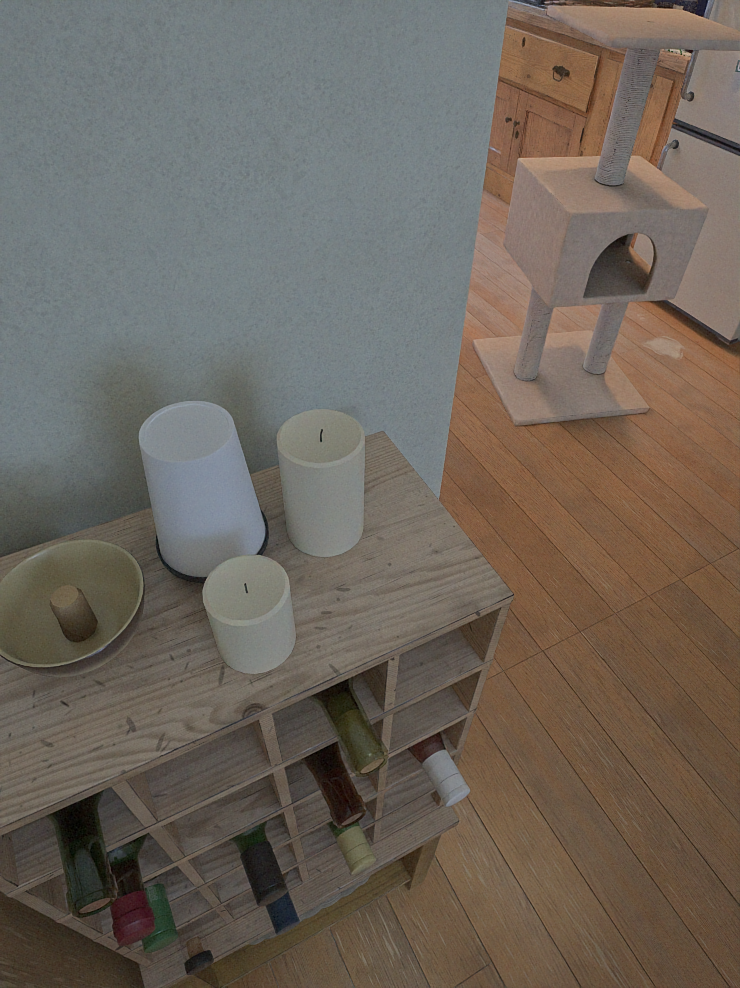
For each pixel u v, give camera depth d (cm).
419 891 120.4
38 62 37.6
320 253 55.6
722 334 248.9
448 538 56.1
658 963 112.6
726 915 117.9
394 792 81.9
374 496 59.4
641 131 256.7
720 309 246.0
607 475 200.5
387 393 71.2
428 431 79.1
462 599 51.7
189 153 45.2
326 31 43.9
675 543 181.8
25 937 53.6
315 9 42.7
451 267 63.5
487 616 55.5
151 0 38.1
